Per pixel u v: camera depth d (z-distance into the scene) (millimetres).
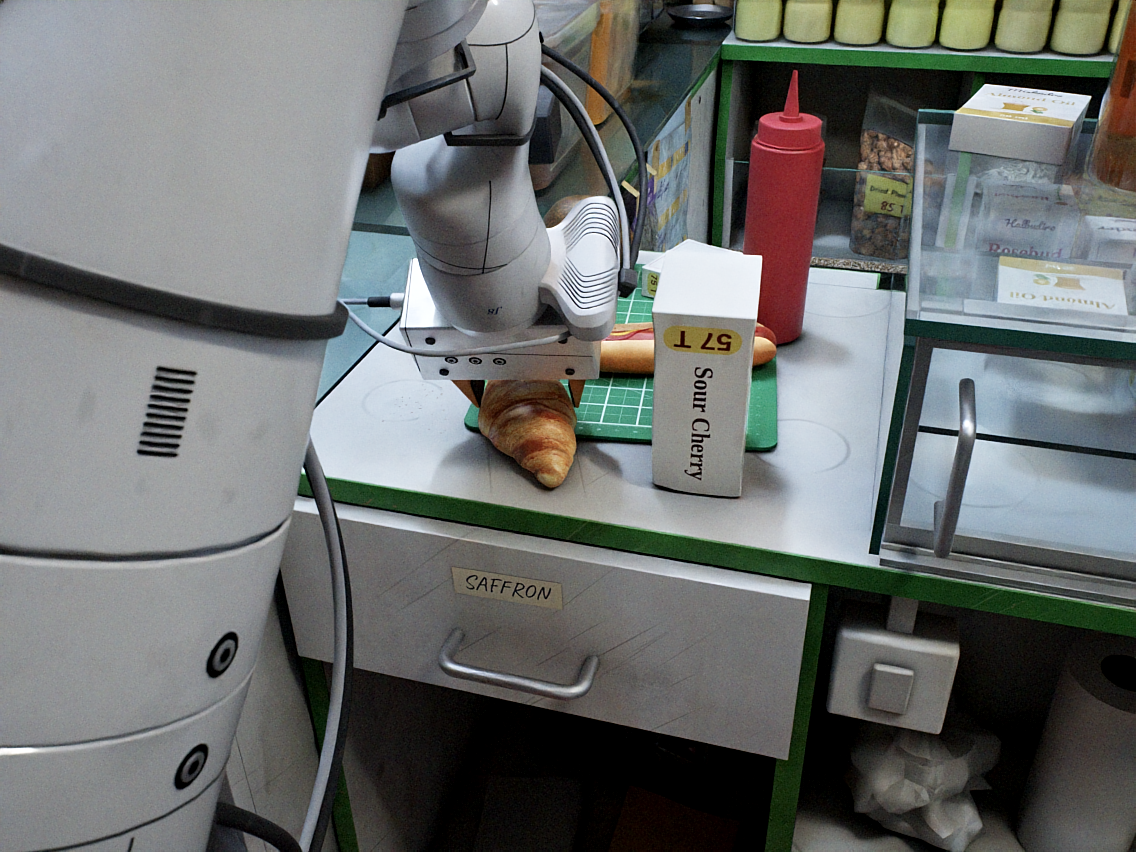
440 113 454
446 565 691
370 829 945
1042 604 592
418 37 371
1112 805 712
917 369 564
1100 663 706
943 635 645
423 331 626
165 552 161
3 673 151
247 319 157
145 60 138
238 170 150
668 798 1162
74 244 141
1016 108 747
